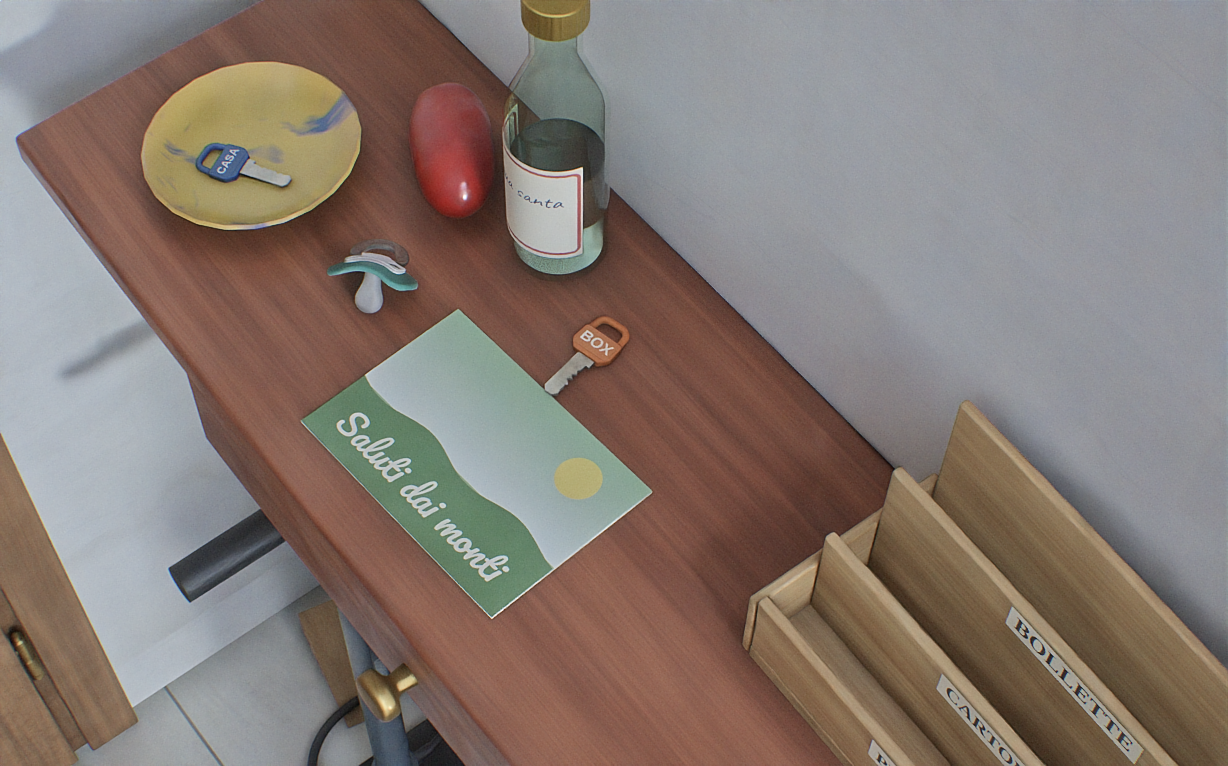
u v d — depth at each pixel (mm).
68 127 1083
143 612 1696
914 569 879
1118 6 642
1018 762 801
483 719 887
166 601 1709
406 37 1122
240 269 1027
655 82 955
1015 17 693
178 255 1032
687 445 970
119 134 1080
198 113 1074
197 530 1661
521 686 897
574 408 981
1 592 1516
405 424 972
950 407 890
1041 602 869
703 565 933
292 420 975
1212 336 698
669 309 1016
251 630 1849
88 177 1062
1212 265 676
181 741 1784
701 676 901
